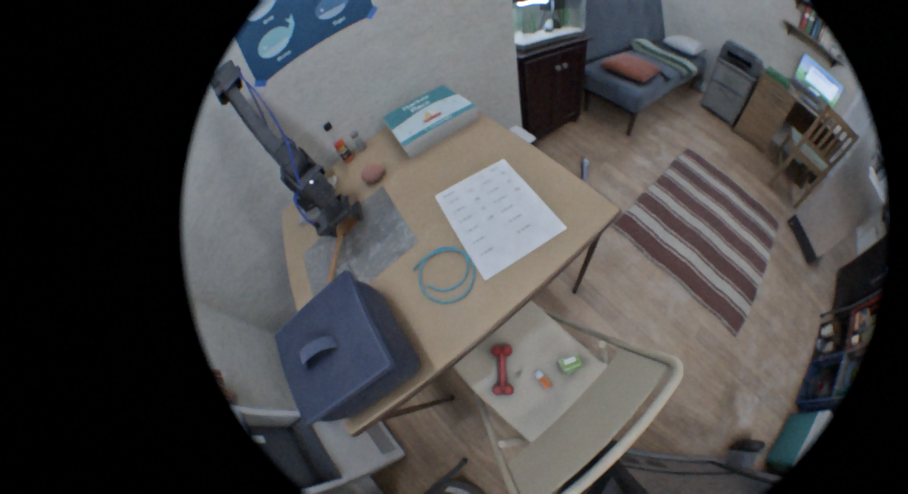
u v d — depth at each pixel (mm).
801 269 1152
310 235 582
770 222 1362
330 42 468
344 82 604
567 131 1837
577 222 579
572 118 1783
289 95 468
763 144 1696
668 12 1927
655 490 341
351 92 649
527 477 316
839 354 556
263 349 674
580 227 572
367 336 320
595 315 1148
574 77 1482
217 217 397
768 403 754
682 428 805
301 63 436
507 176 657
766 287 1130
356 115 721
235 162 402
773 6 943
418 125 719
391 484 648
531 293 501
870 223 993
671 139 1803
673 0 1761
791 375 798
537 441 401
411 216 602
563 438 374
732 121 1919
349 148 781
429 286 502
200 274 351
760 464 538
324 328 318
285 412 374
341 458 429
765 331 991
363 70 628
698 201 1470
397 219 598
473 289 503
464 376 632
